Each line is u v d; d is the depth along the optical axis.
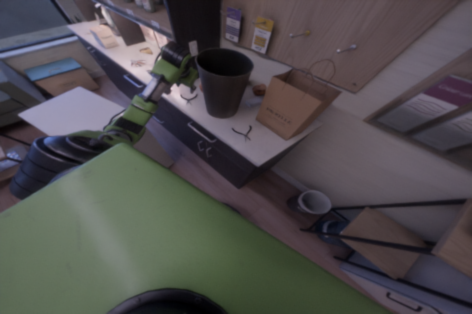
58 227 0.094
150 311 0.067
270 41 0.685
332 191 1.164
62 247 0.088
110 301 0.076
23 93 1.547
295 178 1.400
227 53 0.648
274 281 0.080
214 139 0.875
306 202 1.391
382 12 0.425
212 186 1.496
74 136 0.191
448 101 0.447
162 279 0.081
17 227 0.094
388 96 0.553
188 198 0.103
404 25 0.416
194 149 1.467
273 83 0.581
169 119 1.295
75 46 2.013
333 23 0.507
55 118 0.805
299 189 1.469
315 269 0.083
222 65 0.699
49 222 0.095
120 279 0.081
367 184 0.893
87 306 0.076
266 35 0.648
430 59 0.434
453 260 0.468
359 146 0.762
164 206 0.100
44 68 1.898
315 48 0.589
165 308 0.069
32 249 0.088
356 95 0.618
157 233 0.092
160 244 0.089
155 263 0.084
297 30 0.588
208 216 0.097
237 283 0.080
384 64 0.493
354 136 0.744
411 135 0.577
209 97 0.684
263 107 0.708
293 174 1.375
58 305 0.076
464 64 0.396
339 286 0.080
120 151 0.122
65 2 1.692
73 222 0.095
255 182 1.515
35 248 0.088
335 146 0.859
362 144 0.745
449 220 0.716
